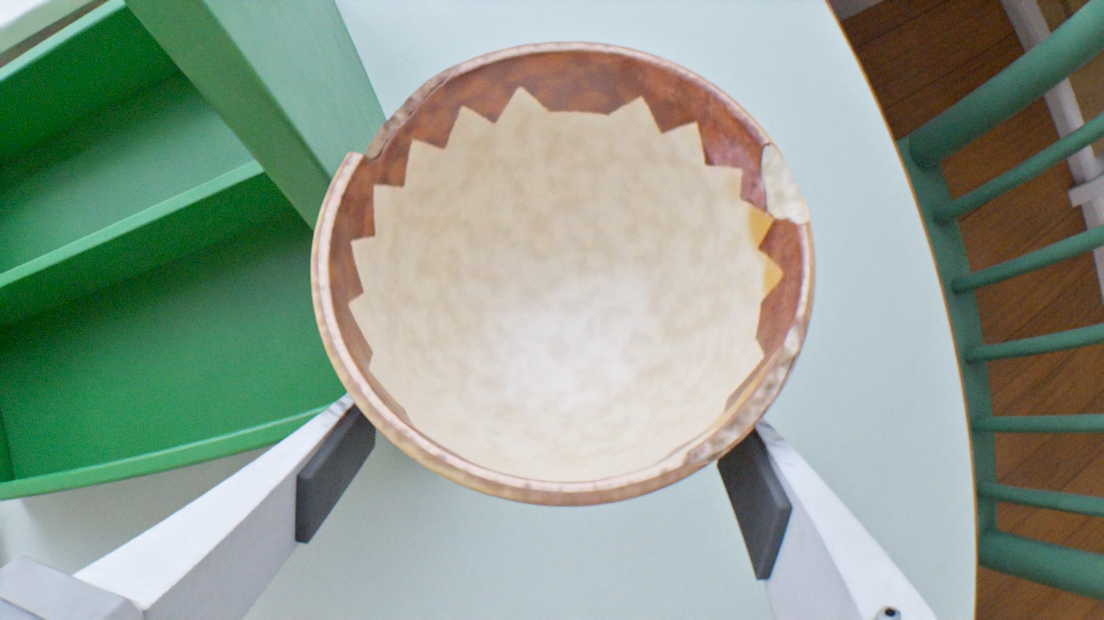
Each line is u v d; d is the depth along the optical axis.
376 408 0.077
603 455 0.084
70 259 0.275
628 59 0.092
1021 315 0.414
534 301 0.114
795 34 0.202
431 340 0.112
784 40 0.205
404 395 0.094
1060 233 0.380
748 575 0.162
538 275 0.116
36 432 0.328
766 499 0.051
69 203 0.353
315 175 0.122
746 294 0.076
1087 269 0.324
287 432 0.202
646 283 0.102
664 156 0.095
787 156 0.197
